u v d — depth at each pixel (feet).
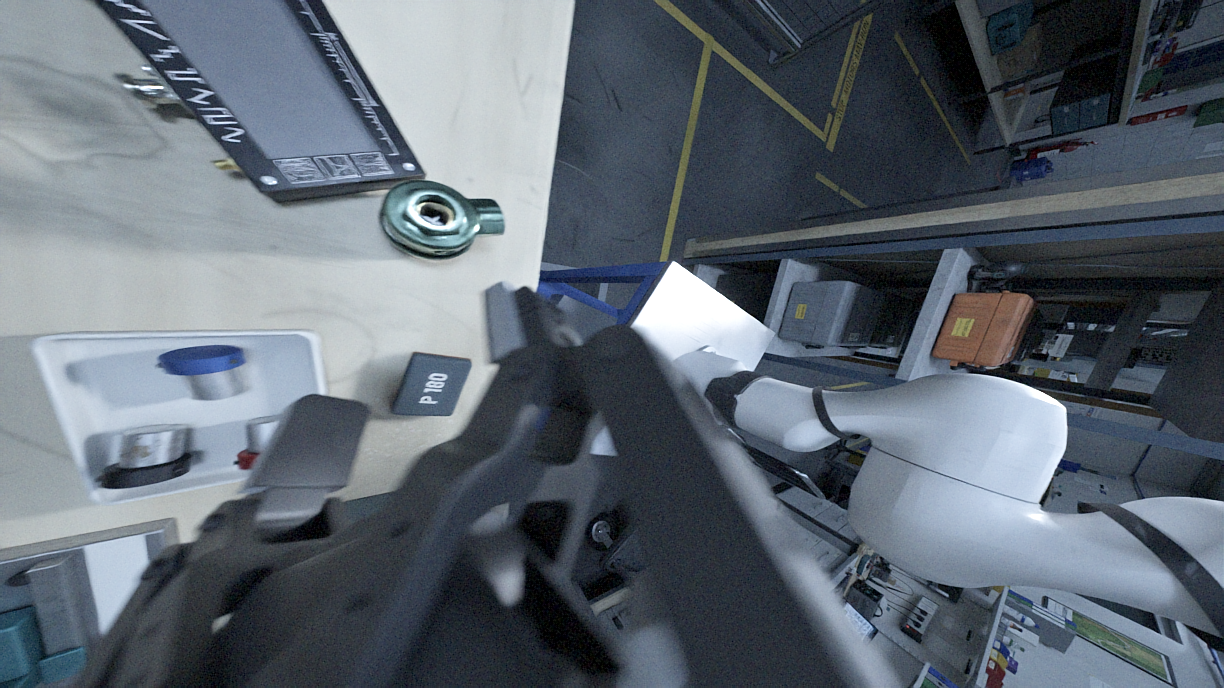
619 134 3.947
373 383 0.770
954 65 8.416
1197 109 10.269
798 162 5.995
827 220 3.300
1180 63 15.818
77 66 0.463
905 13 6.556
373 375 0.766
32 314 0.498
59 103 0.463
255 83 0.500
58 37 0.450
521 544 0.166
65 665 0.564
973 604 8.100
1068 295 4.889
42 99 0.455
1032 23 8.063
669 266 1.568
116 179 0.505
